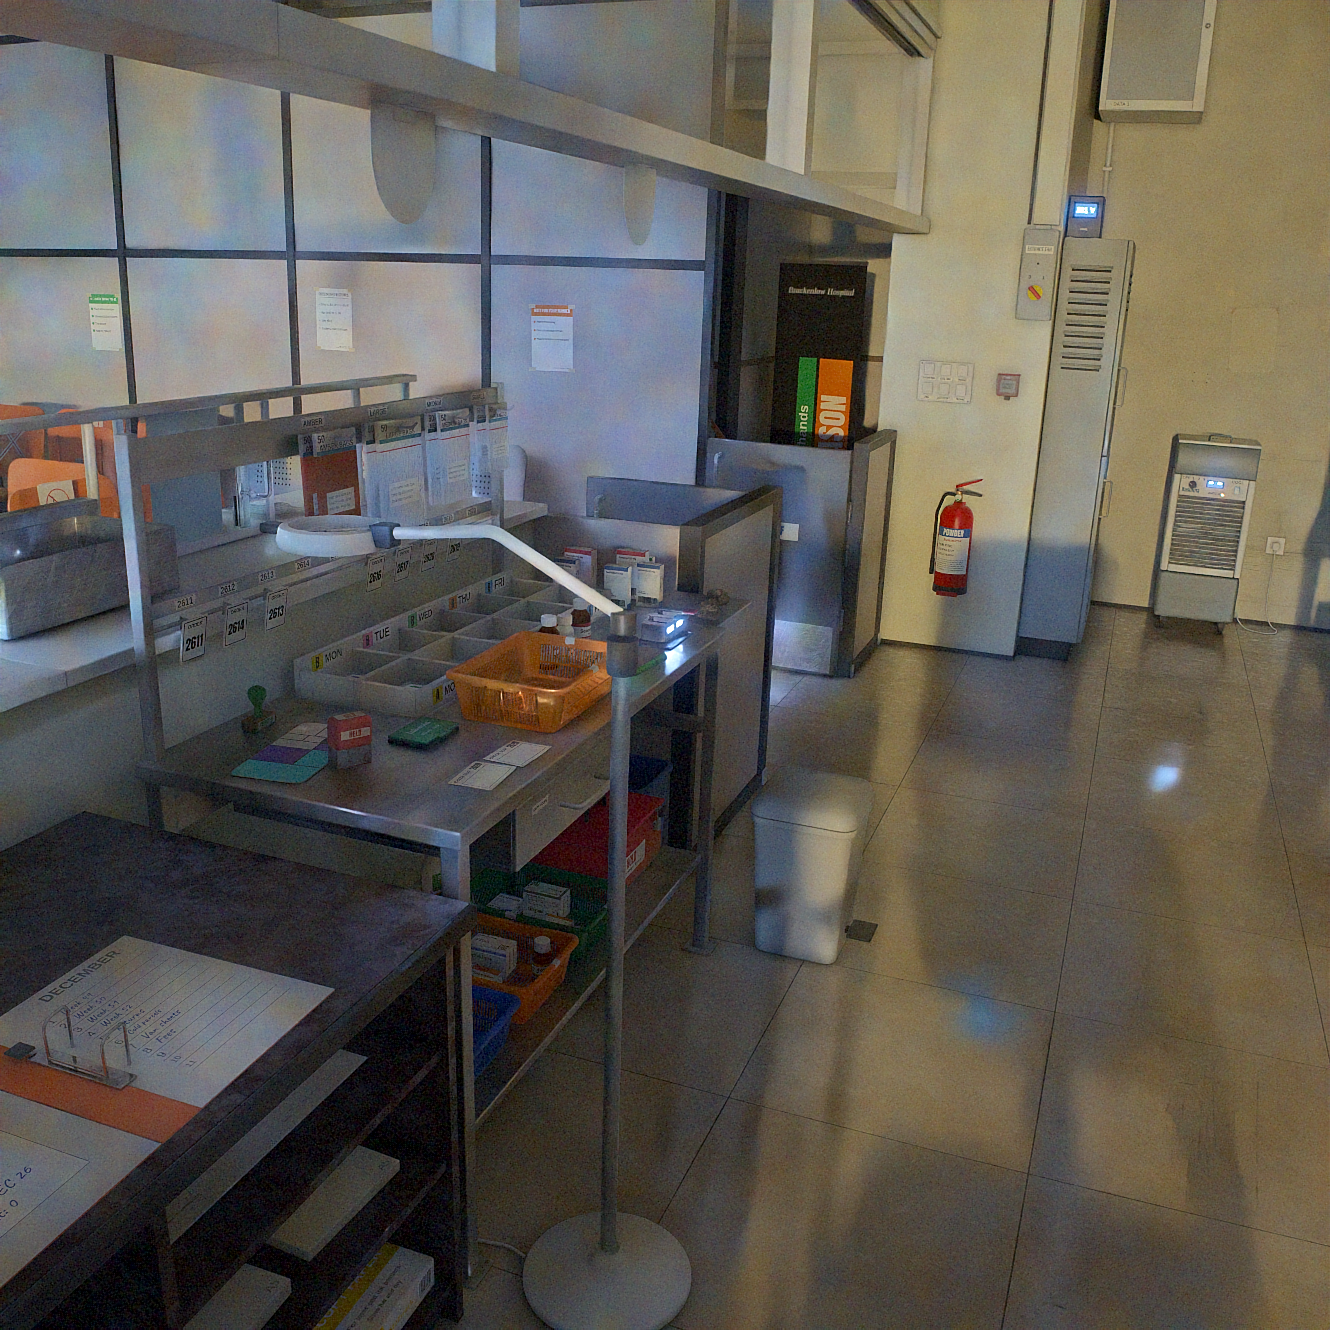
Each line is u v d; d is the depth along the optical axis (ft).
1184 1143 7.908
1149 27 17.741
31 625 6.491
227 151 19.891
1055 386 17.318
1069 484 17.612
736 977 9.709
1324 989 9.749
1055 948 10.282
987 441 17.546
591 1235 6.853
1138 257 19.974
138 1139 3.983
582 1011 9.183
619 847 5.845
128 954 5.065
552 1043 8.782
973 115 16.428
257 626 7.554
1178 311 19.979
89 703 6.357
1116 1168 7.667
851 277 20.656
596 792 7.018
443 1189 6.108
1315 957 10.233
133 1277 4.115
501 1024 7.010
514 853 6.432
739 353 23.376
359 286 19.694
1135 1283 6.742
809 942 9.905
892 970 9.880
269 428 6.972
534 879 8.932
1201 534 19.726
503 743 6.917
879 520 17.930
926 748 14.672
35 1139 3.952
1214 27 18.661
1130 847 12.216
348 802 6.079
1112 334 16.860
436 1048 5.830
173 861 5.899
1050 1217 7.238
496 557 9.764
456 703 7.525
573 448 19.126
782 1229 7.098
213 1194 4.816
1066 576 17.978
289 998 4.814
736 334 23.052
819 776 10.085
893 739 14.927
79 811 6.391
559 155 17.928
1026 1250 6.977
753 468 16.749
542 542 10.937
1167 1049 8.919
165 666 6.849
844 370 21.127
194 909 5.468
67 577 6.677
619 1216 7.043
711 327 17.776
